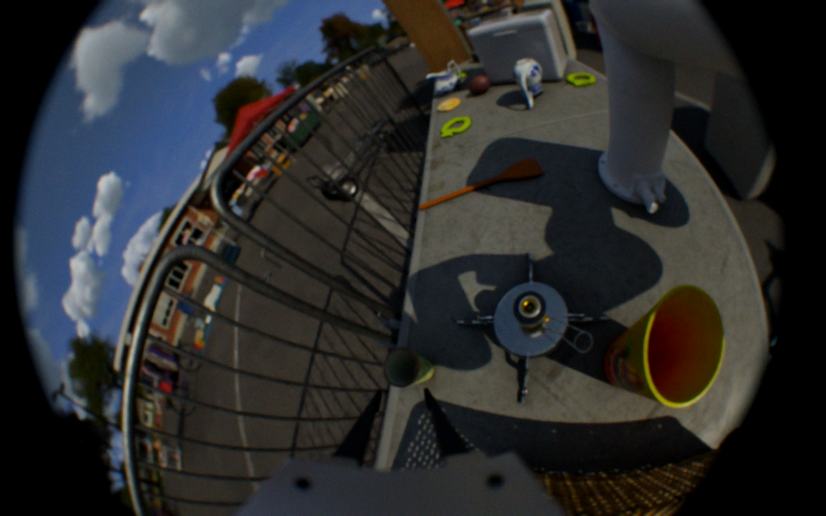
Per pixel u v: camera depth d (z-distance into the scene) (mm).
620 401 106
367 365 1131
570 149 299
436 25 835
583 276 206
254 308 2424
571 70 402
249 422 1355
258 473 939
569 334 185
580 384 147
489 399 197
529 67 340
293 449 411
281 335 1758
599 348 154
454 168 449
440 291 316
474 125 500
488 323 241
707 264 80
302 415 1138
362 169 2612
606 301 173
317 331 1514
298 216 3081
